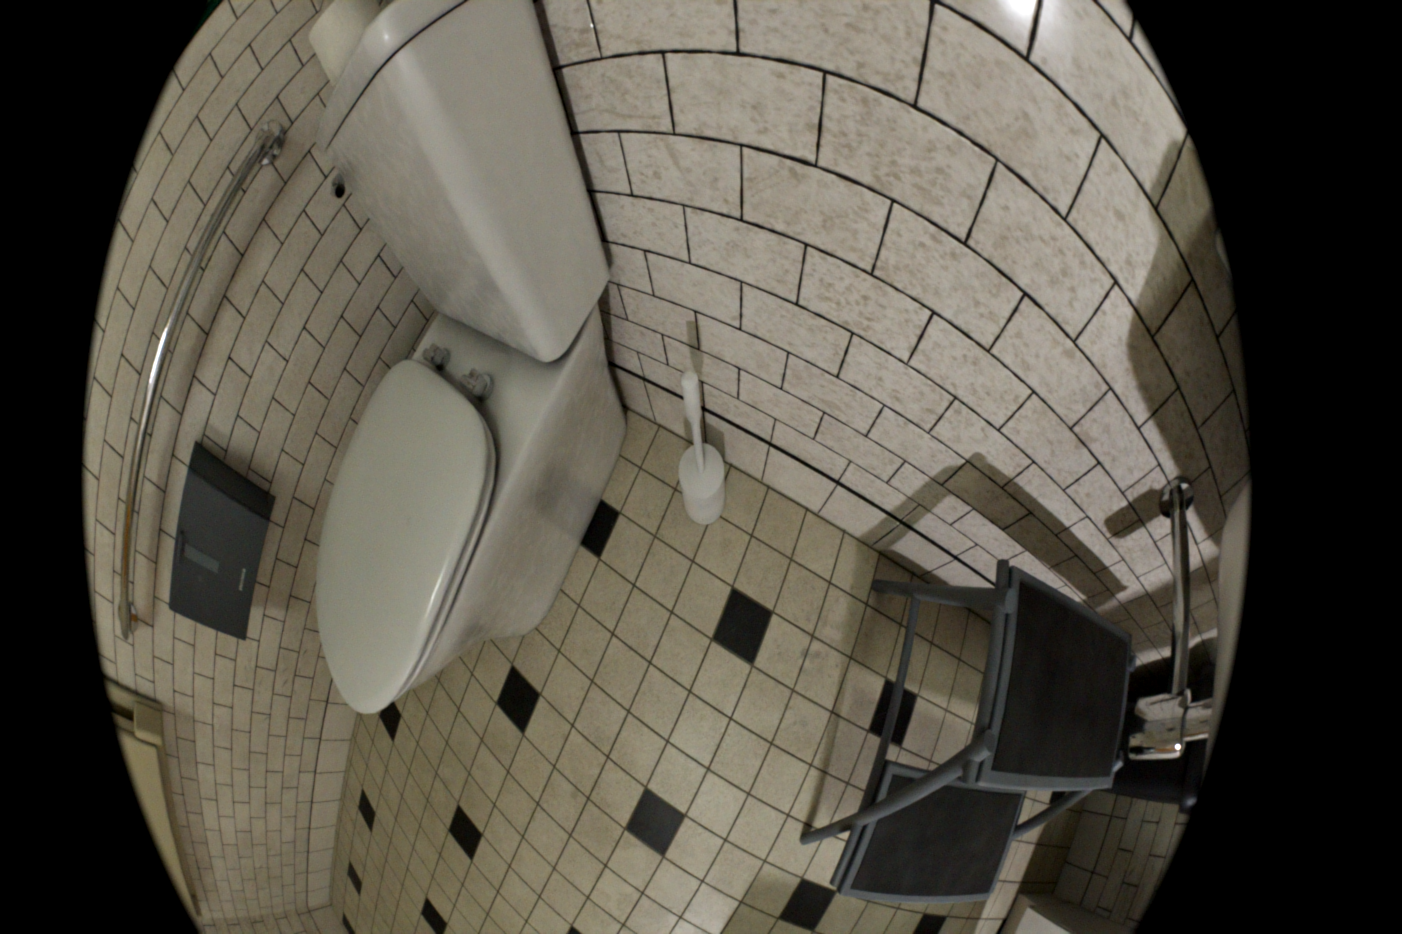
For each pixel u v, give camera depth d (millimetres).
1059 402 186
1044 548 310
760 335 449
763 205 298
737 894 503
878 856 326
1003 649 222
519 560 541
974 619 575
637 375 745
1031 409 224
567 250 368
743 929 468
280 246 303
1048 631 201
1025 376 210
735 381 565
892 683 588
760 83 202
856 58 144
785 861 512
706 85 225
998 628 230
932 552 544
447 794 647
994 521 373
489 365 484
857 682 608
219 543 234
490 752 678
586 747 661
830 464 576
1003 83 78
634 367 728
